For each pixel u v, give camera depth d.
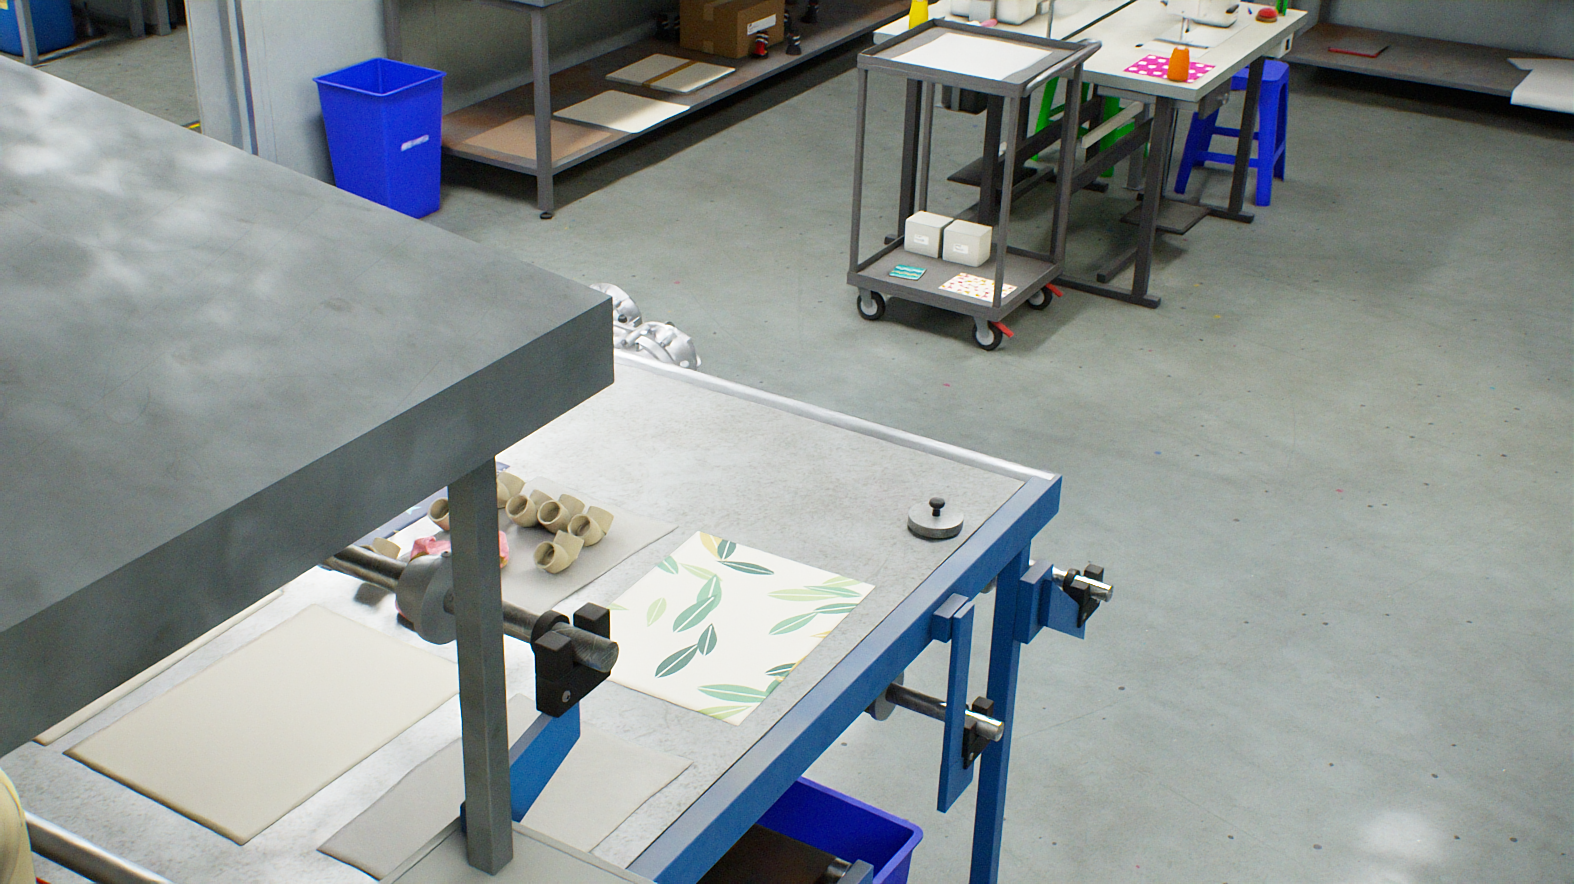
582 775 2.407
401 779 2.392
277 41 6.438
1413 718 4.211
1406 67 8.129
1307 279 6.470
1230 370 5.802
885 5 8.850
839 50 8.814
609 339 1.584
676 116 7.336
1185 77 5.838
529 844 1.781
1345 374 5.798
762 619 2.741
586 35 8.033
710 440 3.237
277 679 2.578
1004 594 3.137
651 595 2.790
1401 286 6.434
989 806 3.334
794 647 2.679
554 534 2.939
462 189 7.026
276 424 1.319
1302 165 7.524
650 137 7.624
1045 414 5.500
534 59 6.520
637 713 2.530
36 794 2.354
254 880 2.222
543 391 1.520
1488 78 8.006
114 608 1.180
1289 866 3.754
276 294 1.431
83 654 1.168
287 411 1.333
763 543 2.934
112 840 2.280
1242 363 5.850
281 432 1.315
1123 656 4.392
